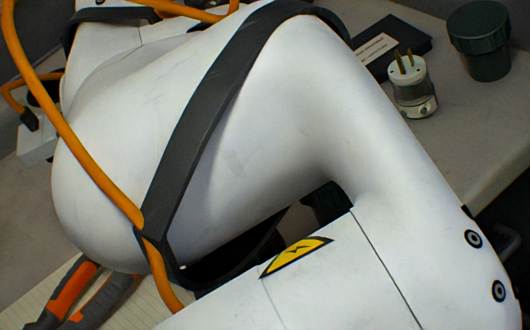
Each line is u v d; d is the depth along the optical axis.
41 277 1.107
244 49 0.474
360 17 1.257
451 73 1.133
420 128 1.087
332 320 0.412
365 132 0.443
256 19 0.482
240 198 0.482
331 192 0.974
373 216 0.430
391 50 1.168
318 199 0.981
